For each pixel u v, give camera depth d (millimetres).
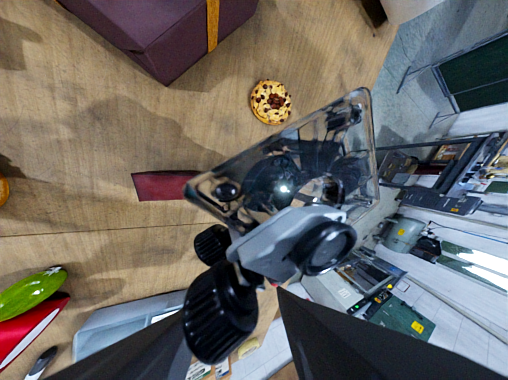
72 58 120
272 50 183
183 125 173
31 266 162
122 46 116
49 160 136
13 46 106
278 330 1598
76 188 153
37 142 129
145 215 194
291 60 198
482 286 2204
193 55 142
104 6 87
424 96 1843
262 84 184
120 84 137
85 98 131
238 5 132
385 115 1632
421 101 1859
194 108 171
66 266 177
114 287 215
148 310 228
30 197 140
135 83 141
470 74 1346
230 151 211
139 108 150
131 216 187
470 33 1737
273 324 1654
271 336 1530
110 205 172
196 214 227
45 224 153
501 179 2181
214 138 194
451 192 1154
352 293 1824
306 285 2201
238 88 183
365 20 224
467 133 2504
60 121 130
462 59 1214
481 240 2258
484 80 1391
